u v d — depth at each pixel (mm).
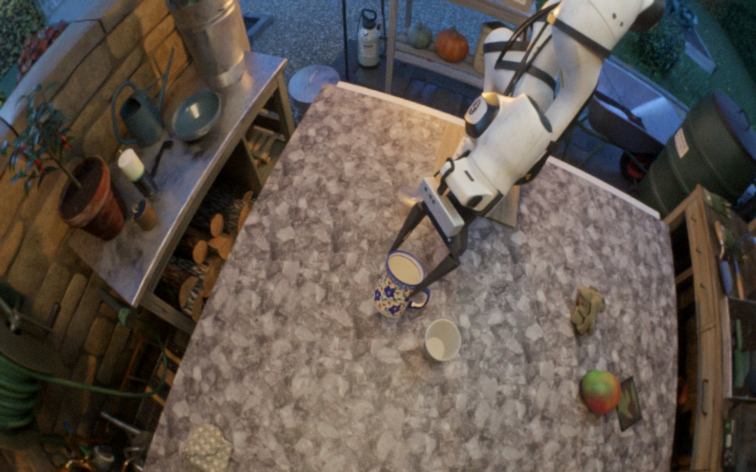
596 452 632
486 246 872
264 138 1405
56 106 608
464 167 485
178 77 1092
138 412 1234
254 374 713
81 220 620
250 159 1174
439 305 800
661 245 893
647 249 884
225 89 1030
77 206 631
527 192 954
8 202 511
